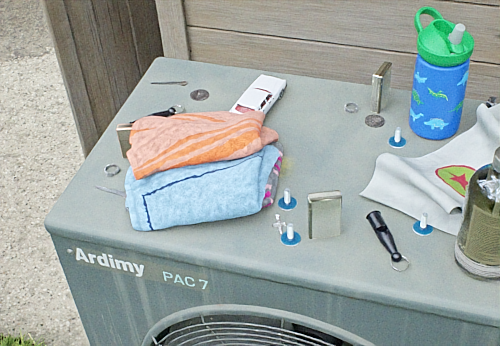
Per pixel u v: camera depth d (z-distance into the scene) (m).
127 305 1.101
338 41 1.451
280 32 1.478
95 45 1.657
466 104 1.139
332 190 1.022
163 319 1.093
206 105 1.174
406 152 1.069
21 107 2.414
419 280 0.902
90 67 1.668
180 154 0.969
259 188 0.970
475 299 0.876
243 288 0.983
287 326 1.145
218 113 1.088
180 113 1.156
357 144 1.087
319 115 1.140
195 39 1.554
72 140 2.277
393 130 1.105
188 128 1.004
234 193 0.946
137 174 0.973
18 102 2.434
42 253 1.949
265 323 1.138
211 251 0.955
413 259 0.926
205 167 0.977
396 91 1.172
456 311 0.876
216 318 1.142
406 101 1.153
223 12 1.486
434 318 0.905
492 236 0.835
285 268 0.929
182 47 1.563
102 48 1.685
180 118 1.078
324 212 0.928
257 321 1.136
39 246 1.968
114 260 1.030
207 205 0.953
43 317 1.799
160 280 1.029
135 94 1.206
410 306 0.894
